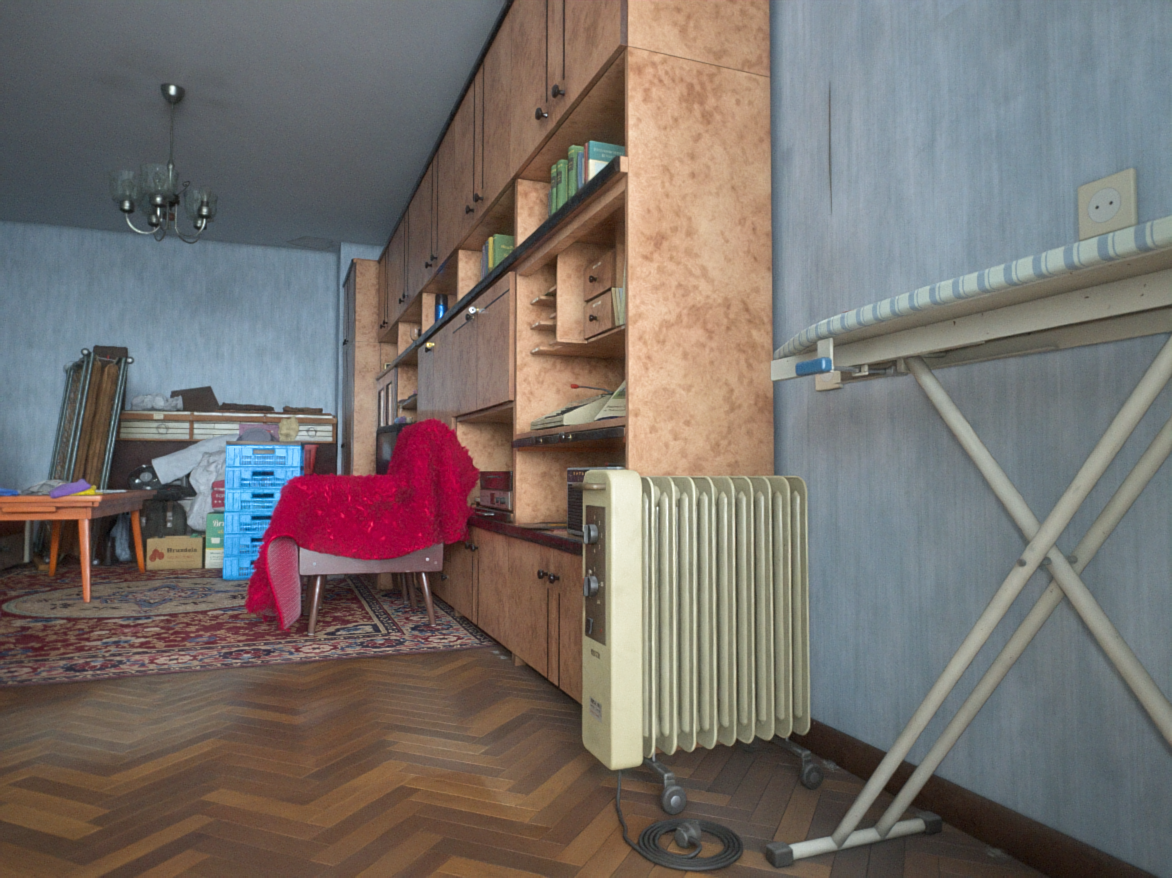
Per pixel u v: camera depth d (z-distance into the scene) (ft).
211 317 22.106
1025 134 4.274
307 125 14.806
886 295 5.226
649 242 5.927
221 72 12.842
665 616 5.002
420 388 13.752
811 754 5.752
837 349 4.170
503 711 6.778
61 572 15.890
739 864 4.144
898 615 5.073
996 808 4.329
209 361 22.039
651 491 4.922
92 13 11.190
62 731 6.245
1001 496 3.475
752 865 4.130
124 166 16.806
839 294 5.663
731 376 6.143
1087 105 3.948
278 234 21.619
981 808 4.404
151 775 5.344
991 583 4.422
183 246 21.922
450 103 13.916
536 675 7.976
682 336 5.997
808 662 5.293
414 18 11.306
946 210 4.770
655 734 5.055
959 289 3.072
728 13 6.279
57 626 10.364
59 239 20.833
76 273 20.943
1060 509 3.059
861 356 3.998
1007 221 4.369
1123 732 3.724
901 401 5.083
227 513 14.759
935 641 4.787
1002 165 4.406
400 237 16.340
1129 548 3.714
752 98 6.329
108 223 20.674
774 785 5.184
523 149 8.205
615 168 5.849
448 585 11.274
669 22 6.075
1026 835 4.138
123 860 4.177
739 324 6.190
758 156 6.326
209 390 21.873
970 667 4.544
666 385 5.928
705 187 6.130
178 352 21.761
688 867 4.066
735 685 5.076
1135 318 3.234
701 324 6.063
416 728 6.327
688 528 5.074
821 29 5.908
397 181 17.660
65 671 8.035
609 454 8.874
